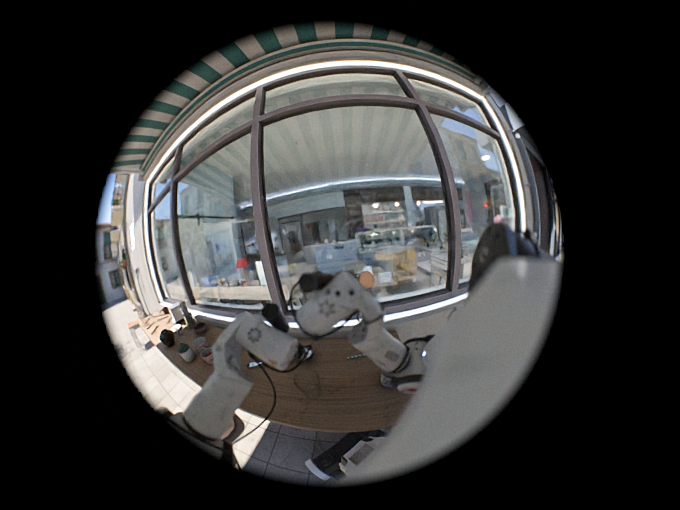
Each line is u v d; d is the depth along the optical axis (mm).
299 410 238
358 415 209
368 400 254
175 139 482
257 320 213
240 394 108
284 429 478
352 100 456
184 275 796
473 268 135
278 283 700
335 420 202
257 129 518
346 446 289
